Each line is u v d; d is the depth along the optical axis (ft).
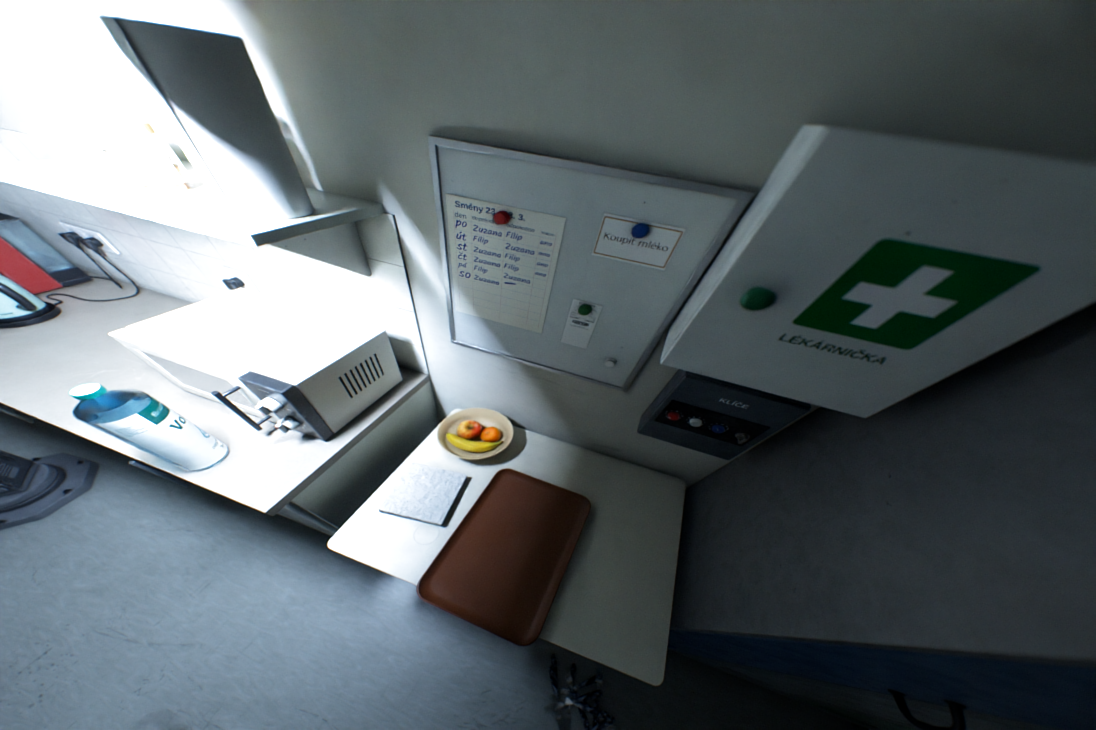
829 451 1.882
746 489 2.476
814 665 1.893
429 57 1.404
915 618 1.150
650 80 1.240
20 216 3.676
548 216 1.730
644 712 3.554
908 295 1.131
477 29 1.287
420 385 3.387
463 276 2.235
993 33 0.941
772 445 2.429
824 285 1.194
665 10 1.101
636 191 1.512
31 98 2.309
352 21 1.395
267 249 2.716
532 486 3.085
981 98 1.032
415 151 1.728
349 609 3.953
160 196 1.705
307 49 1.528
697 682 3.790
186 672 3.409
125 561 4.073
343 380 2.521
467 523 2.750
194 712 3.210
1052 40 0.920
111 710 3.163
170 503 4.643
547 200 1.672
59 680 3.273
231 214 1.583
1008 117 1.043
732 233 1.513
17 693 3.180
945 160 0.869
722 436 2.331
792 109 1.180
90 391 1.719
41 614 3.624
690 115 1.279
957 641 1.025
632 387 2.592
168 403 2.810
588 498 3.067
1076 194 0.842
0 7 1.861
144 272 3.745
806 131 1.097
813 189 1.000
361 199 2.045
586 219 1.681
